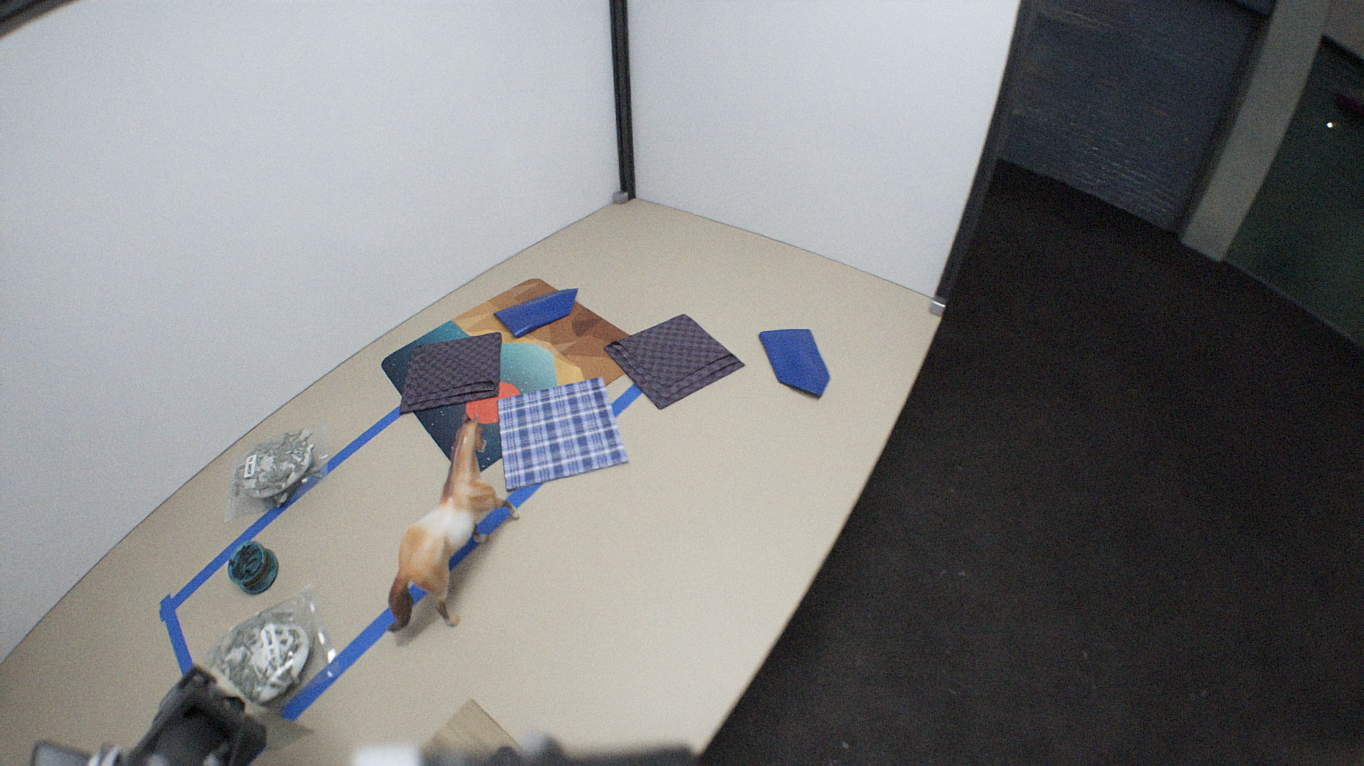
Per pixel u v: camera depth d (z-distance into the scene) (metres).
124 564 0.456
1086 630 1.075
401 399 0.705
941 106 0.691
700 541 0.555
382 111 0.642
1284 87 1.831
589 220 1.149
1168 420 1.654
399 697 0.409
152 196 0.404
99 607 0.398
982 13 0.554
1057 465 1.514
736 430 0.676
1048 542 1.298
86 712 0.291
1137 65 2.837
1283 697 0.732
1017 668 1.034
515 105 0.848
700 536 0.560
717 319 0.856
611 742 0.396
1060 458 1.536
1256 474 1.389
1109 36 2.857
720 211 1.116
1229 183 2.639
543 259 1.015
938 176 0.770
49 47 0.204
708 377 0.745
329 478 0.603
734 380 0.747
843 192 0.906
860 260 0.975
